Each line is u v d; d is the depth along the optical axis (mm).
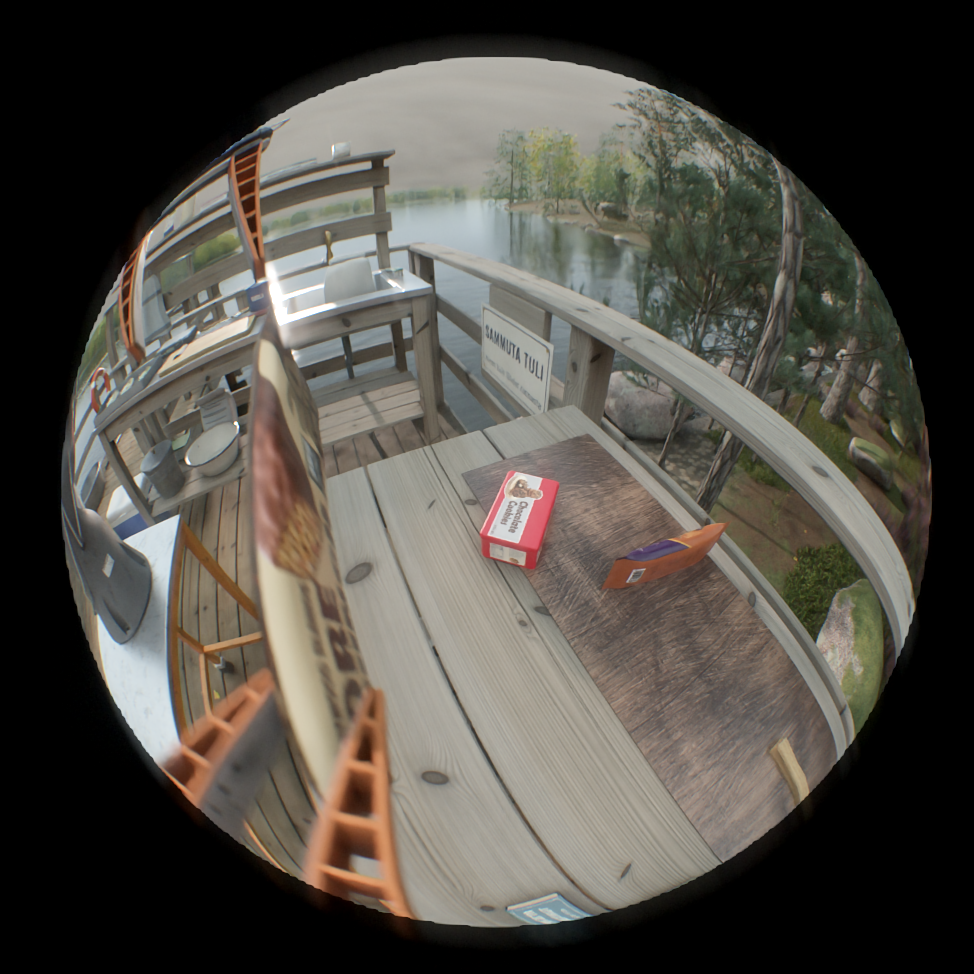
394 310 1248
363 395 1753
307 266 1421
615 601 449
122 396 778
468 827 258
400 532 531
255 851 396
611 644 408
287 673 68
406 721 344
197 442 1370
